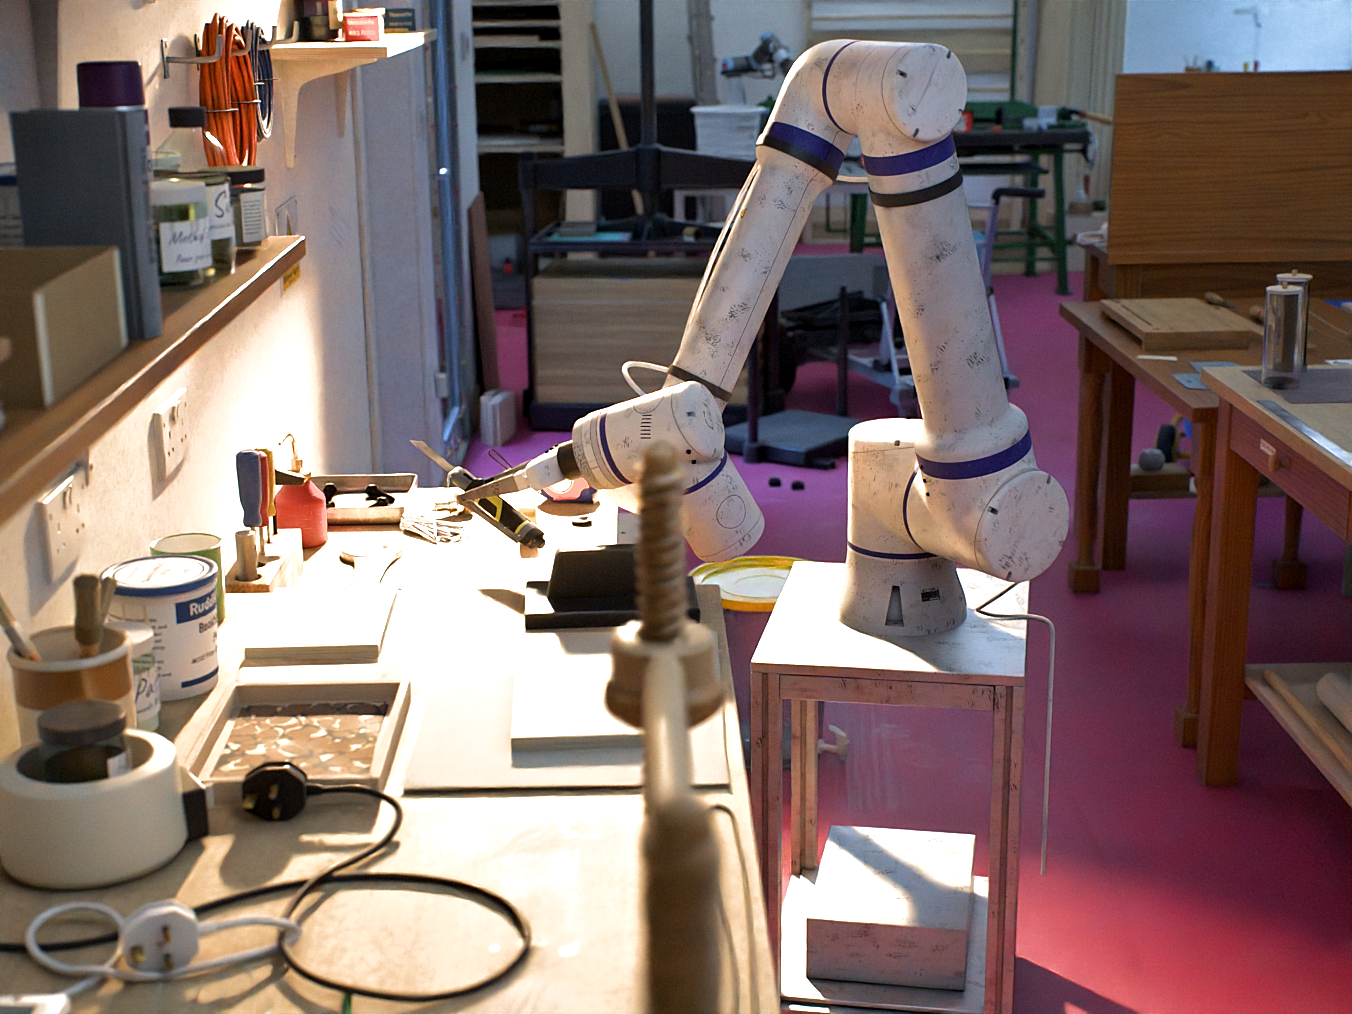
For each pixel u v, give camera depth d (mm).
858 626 2841
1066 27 11145
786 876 3578
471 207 7059
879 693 2699
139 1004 1413
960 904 2929
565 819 1709
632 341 6899
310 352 3594
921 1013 2841
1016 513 2615
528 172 7003
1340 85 4964
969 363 2549
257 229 2024
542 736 1840
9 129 1885
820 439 6550
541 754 1838
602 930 1512
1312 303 4993
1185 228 5054
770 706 2733
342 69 3343
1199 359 4320
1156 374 4171
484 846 1659
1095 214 10386
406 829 1694
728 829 1685
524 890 1579
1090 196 11387
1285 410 3423
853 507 2838
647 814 927
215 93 2629
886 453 2771
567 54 9537
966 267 2506
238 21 2993
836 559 5470
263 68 2953
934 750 4139
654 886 645
